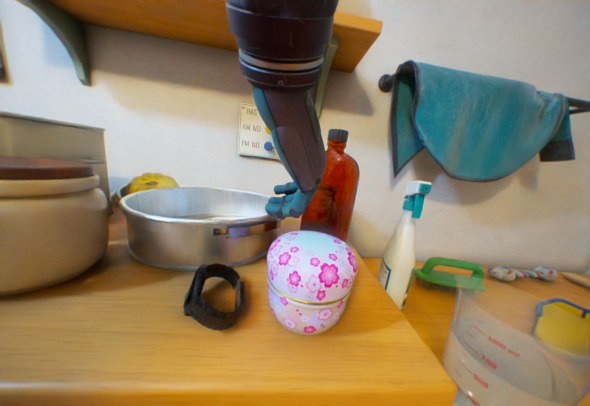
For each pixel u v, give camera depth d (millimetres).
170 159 530
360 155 573
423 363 172
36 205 176
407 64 449
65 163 216
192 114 509
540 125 477
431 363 173
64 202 192
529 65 555
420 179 607
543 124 476
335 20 344
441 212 640
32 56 453
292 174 172
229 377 143
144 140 514
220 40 442
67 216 193
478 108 463
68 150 302
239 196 479
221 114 515
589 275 747
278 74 123
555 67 562
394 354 177
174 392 133
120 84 480
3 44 443
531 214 672
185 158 533
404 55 520
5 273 172
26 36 443
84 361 141
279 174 565
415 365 170
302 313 171
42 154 269
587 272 753
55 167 187
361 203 608
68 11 407
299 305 168
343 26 349
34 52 451
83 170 209
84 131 324
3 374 128
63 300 189
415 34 511
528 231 687
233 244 274
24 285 184
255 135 523
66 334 158
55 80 467
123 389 129
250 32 108
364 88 531
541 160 526
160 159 528
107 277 228
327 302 170
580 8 531
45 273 190
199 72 489
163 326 176
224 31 407
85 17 421
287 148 154
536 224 683
